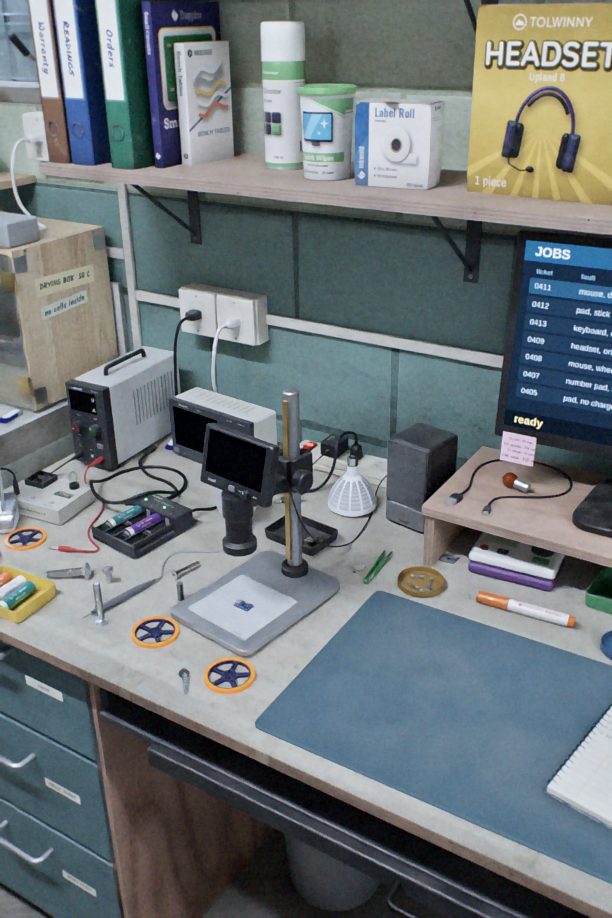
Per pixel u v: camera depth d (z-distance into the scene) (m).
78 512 1.536
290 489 1.248
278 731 1.060
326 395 1.673
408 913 0.974
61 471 1.674
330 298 1.586
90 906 1.513
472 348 1.477
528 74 1.103
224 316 1.670
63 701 1.305
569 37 1.061
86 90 1.405
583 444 1.291
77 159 1.464
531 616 1.247
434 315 1.491
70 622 1.259
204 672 1.151
